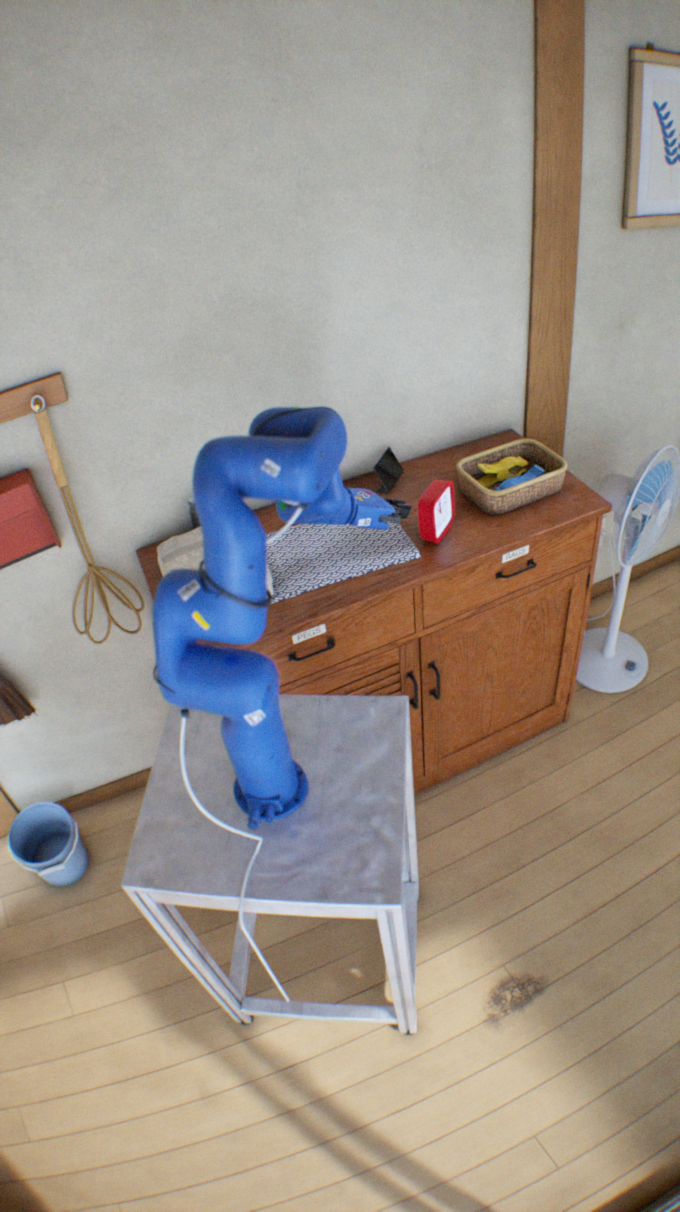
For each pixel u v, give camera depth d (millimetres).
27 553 1503
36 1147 1158
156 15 1041
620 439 2318
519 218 1687
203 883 1029
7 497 1348
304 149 1350
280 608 1501
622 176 1752
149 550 1666
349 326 1640
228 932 1733
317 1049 1480
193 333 1464
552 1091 1372
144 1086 1361
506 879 1855
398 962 1179
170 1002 1559
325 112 1322
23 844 1796
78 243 1234
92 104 1090
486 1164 1229
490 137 1524
